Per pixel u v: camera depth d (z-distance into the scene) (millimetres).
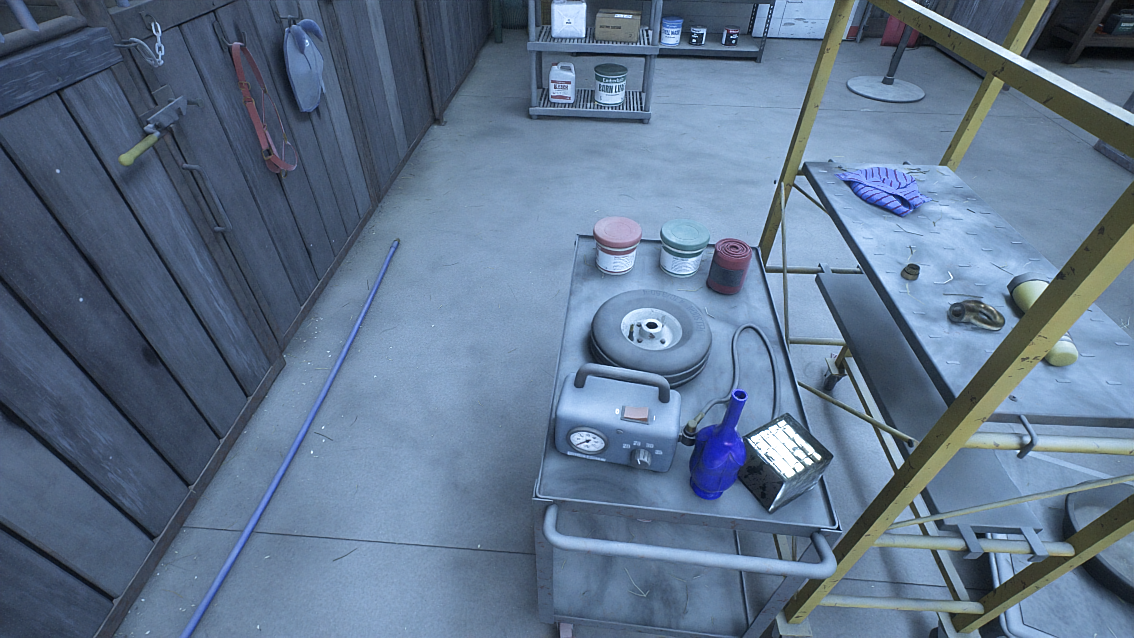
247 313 1811
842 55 5255
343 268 2570
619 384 919
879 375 1302
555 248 2717
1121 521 908
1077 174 3400
